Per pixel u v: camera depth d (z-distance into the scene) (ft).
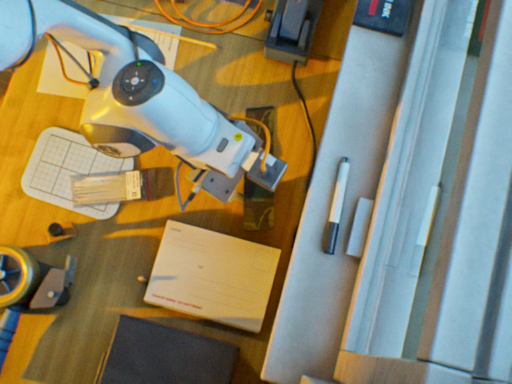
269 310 3.873
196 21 4.235
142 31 4.218
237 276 3.814
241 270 3.821
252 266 3.825
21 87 4.141
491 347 1.424
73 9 2.951
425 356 1.468
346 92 3.209
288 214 3.987
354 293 2.942
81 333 3.842
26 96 4.130
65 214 3.982
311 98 4.134
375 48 3.255
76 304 3.876
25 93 4.134
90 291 3.891
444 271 1.495
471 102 1.661
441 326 1.450
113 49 3.159
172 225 3.871
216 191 3.475
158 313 3.867
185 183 4.023
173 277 3.811
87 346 3.828
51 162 4.036
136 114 2.890
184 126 3.009
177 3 4.259
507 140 1.536
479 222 1.497
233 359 3.358
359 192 3.110
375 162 3.139
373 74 3.228
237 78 4.159
